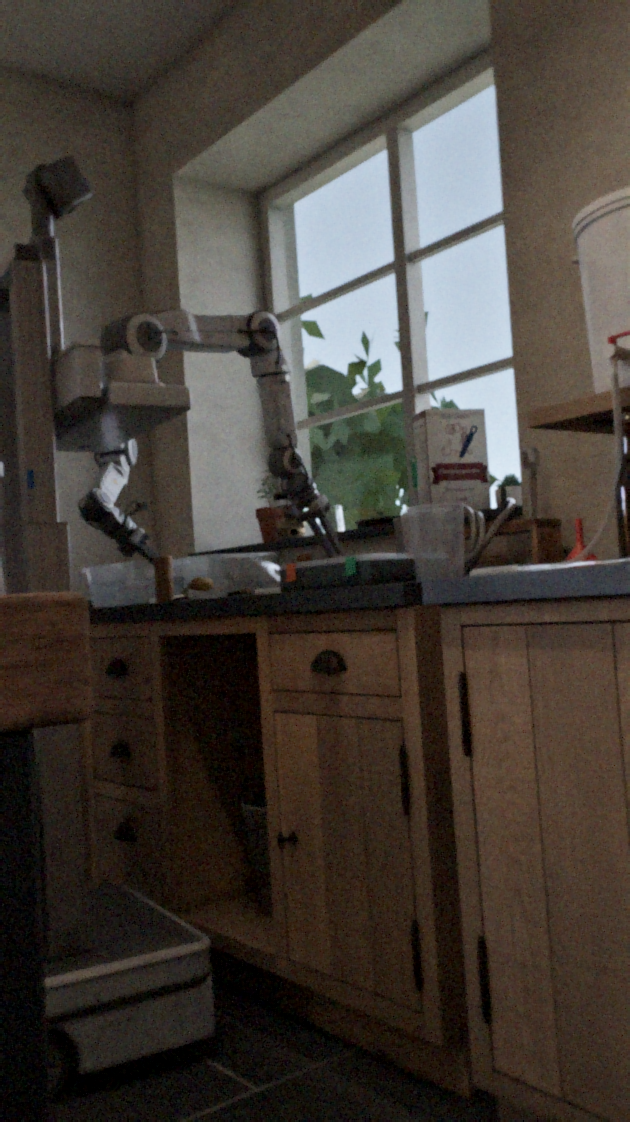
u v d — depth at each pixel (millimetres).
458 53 2773
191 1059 1980
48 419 2044
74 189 2158
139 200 3600
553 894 1479
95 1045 1853
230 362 3500
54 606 275
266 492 3246
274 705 2098
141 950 1944
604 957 1412
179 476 3429
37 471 2027
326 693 1972
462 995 1767
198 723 2542
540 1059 1507
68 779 1958
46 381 2048
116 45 3269
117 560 3464
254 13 3018
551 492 2188
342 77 2857
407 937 1794
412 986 1787
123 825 2629
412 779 1773
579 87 2111
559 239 2157
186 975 1945
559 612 1457
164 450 3505
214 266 3489
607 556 2079
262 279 3608
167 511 3499
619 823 1386
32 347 2039
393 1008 1828
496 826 1562
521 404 2248
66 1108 1820
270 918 2364
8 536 2188
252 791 2624
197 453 3394
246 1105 1785
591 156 2090
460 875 1626
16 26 3139
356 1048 1983
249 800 2489
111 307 3520
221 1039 2061
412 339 3020
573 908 1451
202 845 2525
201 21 3166
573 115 2124
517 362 2254
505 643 1538
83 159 3498
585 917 1435
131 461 2680
